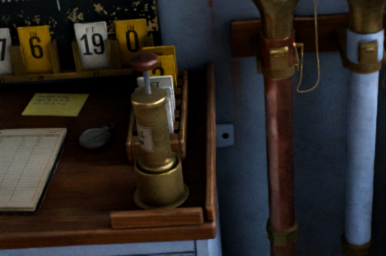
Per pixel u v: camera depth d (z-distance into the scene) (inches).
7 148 49.73
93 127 51.75
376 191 62.16
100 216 43.75
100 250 44.38
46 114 53.58
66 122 52.58
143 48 52.36
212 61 56.37
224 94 57.79
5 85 57.82
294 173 61.42
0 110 54.69
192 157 47.86
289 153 54.12
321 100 57.87
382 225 63.97
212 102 51.40
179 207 43.83
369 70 50.20
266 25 49.01
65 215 44.09
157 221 42.31
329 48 55.08
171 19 54.70
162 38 55.49
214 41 55.52
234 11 54.27
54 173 47.66
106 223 43.19
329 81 57.01
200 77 56.25
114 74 55.51
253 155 60.61
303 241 65.06
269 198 56.68
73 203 44.97
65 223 43.49
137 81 48.95
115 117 52.59
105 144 49.36
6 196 45.40
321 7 53.96
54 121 52.82
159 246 44.12
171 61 51.22
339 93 57.52
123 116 52.61
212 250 47.29
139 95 41.25
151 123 41.38
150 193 43.34
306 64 56.32
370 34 48.79
